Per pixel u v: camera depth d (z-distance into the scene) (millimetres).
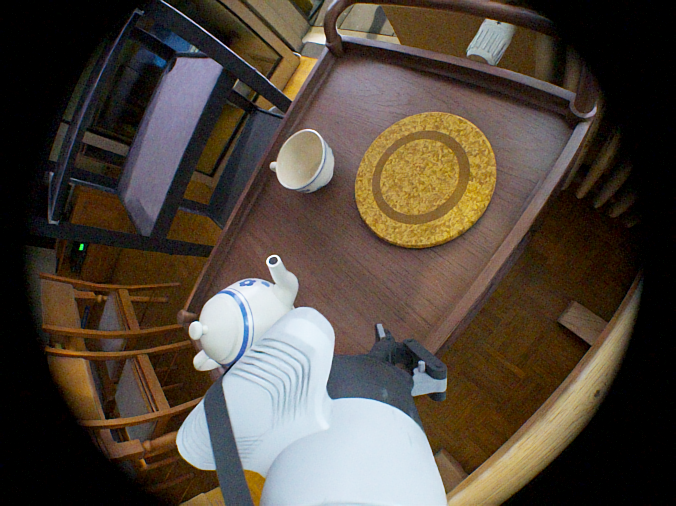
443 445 877
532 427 278
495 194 295
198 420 103
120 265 2685
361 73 424
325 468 81
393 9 642
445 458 830
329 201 419
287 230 458
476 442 824
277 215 476
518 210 280
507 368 819
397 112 378
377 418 104
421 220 325
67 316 1176
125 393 1288
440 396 182
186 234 1982
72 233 647
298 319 101
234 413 101
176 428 1746
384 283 351
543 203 250
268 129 1336
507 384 810
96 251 2495
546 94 262
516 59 551
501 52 342
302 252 433
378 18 1318
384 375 142
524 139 285
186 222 2009
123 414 1282
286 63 1528
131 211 978
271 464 102
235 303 342
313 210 434
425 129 339
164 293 2049
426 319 316
